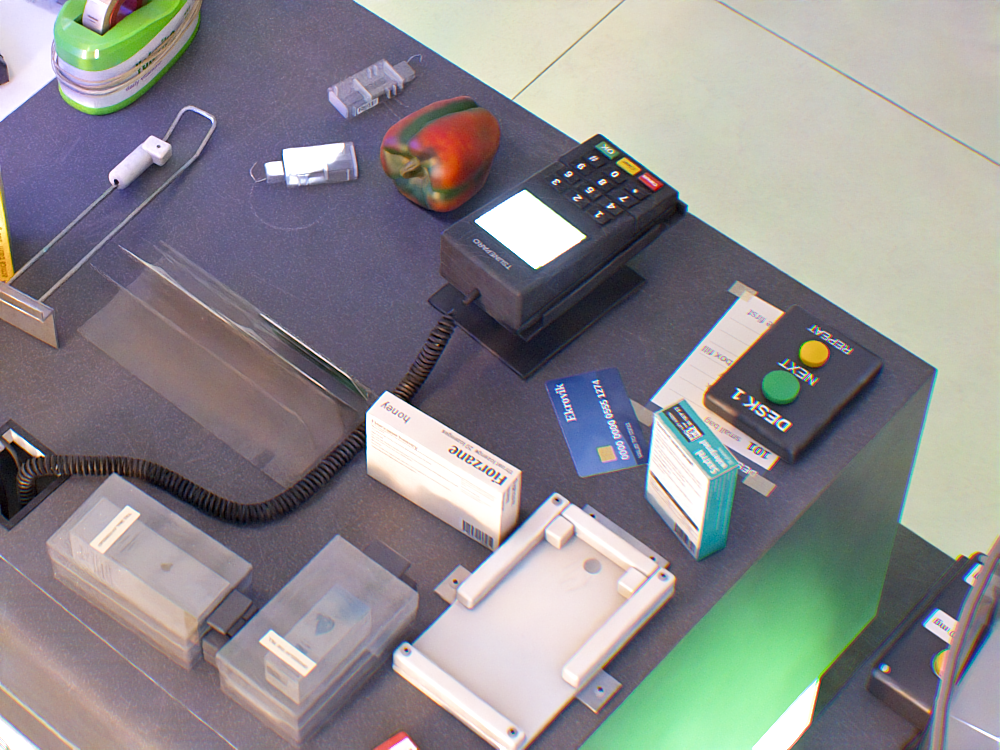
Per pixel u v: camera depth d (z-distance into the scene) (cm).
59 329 214.4
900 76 357.0
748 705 217.3
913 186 345.7
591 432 205.5
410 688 193.3
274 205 220.7
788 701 226.1
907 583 310.9
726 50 361.5
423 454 197.2
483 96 226.5
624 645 194.4
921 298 335.1
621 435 205.2
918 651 209.2
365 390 209.1
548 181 210.2
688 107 355.8
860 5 364.9
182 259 217.9
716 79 358.5
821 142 351.0
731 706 213.7
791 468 202.6
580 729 190.6
